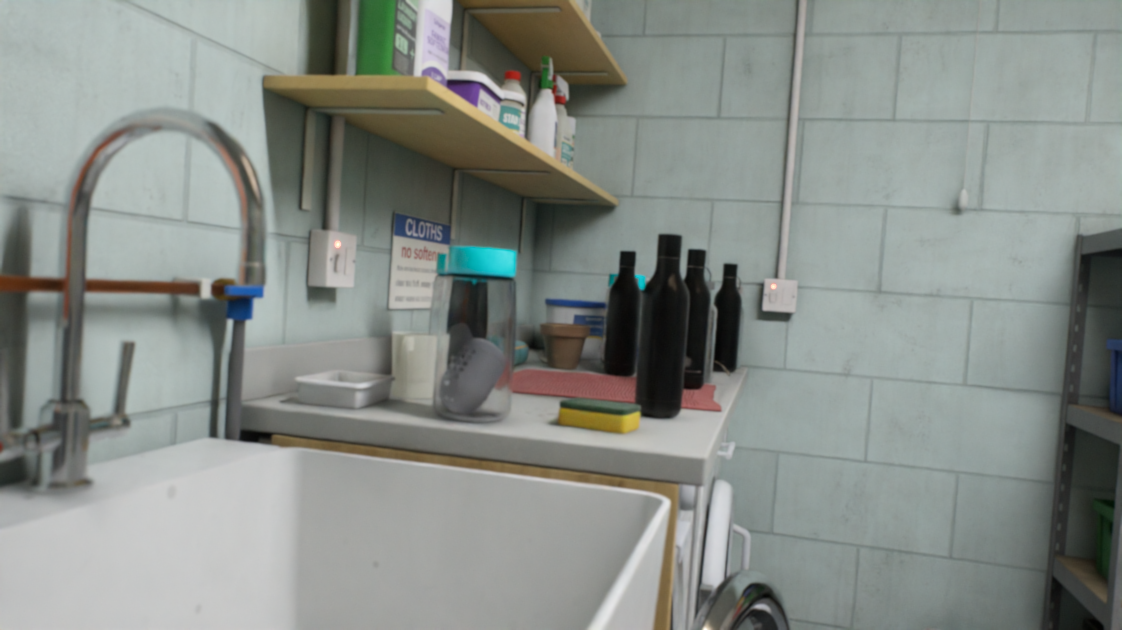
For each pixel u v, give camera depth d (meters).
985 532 2.185
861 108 2.243
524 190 2.164
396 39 1.194
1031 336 2.151
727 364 2.090
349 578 1.025
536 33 1.961
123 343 0.867
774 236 2.304
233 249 1.119
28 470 0.835
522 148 1.504
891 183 2.228
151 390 0.991
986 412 2.180
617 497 0.949
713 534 1.766
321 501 1.038
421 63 1.325
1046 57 2.133
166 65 0.975
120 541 0.793
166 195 0.991
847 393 2.263
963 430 2.194
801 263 2.287
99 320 0.908
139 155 0.945
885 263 2.234
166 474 0.880
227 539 0.947
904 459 2.230
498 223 2.147
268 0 1.152
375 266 1.513
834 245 2.266
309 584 1.038
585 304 2.179
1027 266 2.151
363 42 1.190
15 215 0.800
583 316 2.186
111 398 0.932
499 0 1.751
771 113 2.301
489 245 2.093
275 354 1.199
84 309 0.806
